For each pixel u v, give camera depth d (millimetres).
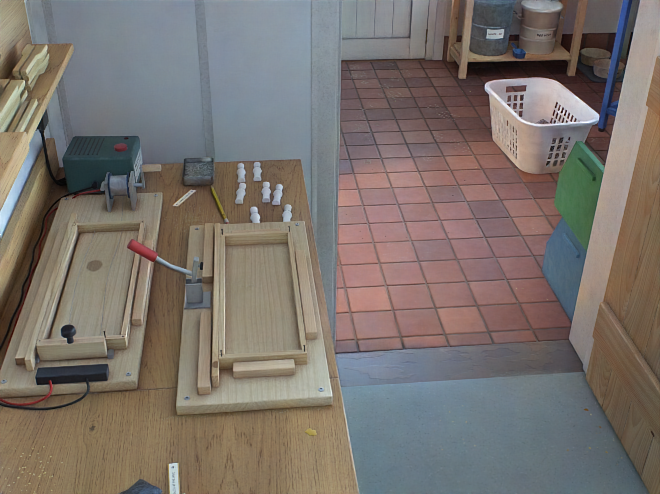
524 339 2762
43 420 1141
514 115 3709
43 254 1469
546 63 5117
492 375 2604
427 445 2342
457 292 2990
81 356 1221
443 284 3032
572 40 4842
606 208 2431
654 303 2112
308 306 1323
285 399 1160
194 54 1909
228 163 1832
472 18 4831
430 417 2438
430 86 4749
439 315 2870
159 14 1852
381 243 3270
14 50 1487
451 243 3279
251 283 1402
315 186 2121
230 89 1964
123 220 1576
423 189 3666
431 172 3810
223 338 1239
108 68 1904
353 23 4970
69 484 1045
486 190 3668
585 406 2489
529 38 4872
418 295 2970
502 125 4179
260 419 1150
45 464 1073
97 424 1137
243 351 1248
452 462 2288
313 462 1084
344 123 4275
